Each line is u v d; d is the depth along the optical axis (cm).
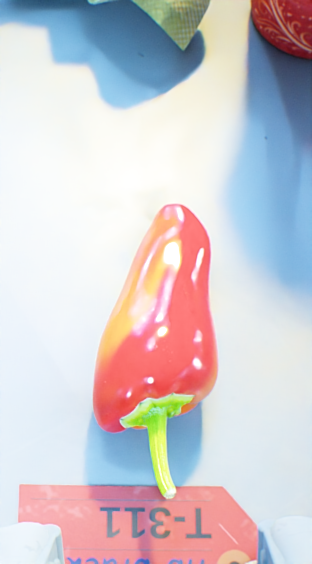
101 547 19.9
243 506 19.7
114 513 20.2
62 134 24.8
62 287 22.8
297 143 23.4
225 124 24.1
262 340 21.3
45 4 27.1
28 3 27.3
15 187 24.3
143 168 23.9
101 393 18.8
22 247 23.5
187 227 20.3
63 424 21.3
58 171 24.3
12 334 22.5
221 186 23.3
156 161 23.9
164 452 18.3
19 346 22.3
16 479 20.9
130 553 19.7
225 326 21.6
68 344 22.1
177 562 19.4
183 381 18.0
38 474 20.9
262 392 20.8
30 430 21.4
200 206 23.1
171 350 17.8
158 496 20.1
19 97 25.6
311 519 9.7
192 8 23.5
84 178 24.1
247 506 19.7
